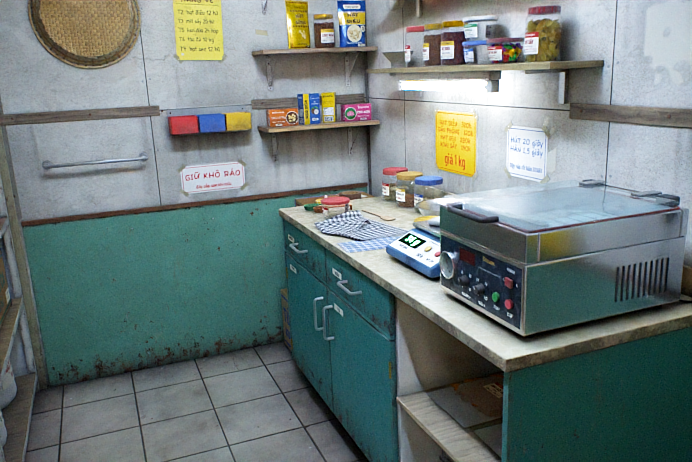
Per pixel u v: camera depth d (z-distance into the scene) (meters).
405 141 2.855
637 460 1.474
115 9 2.634
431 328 1.831
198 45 2.833
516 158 2.117
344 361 2.198
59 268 2.819
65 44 2.594
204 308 3.113
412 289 1.659
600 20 1.702
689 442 1.532
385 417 1.913
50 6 2.544
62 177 2.746
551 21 1.747
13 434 2.361
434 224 1.902
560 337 1.335
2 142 2.626
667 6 1.503
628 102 1.651
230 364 3.079
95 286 2.895
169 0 2.750
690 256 1.537
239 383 2.887
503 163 2.192
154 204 2.917
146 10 2.725
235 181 3.034
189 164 2.937
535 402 1.311
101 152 2.783
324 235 2.236
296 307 2.689
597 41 1.721
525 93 2.032
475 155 2.343
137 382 2.938
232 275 3.130
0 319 2.424
